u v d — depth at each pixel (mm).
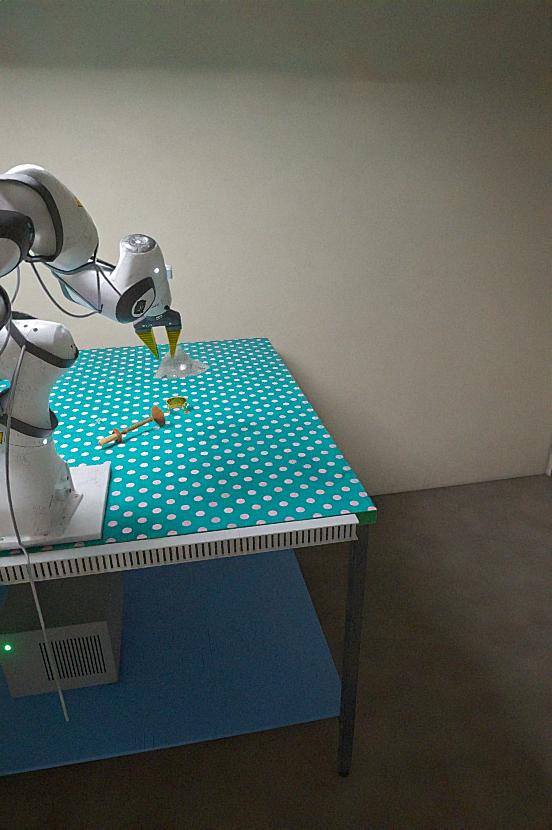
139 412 1647
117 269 1105
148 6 1866
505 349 2700
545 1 2108
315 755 1617
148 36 1901
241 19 1937
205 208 2167
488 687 1822
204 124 2048
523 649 1964
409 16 2038
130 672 1611
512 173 2358
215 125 2057
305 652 1676
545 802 1480
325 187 2227
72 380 1894
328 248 2328
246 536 1104
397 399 2688
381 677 1866
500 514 2726
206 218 2183
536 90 2238
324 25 1996
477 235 2438
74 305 2212
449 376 2696
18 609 1520
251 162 2134
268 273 2319
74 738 1420
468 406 2788
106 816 1459
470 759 1598
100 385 1849
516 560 2409
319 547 2506
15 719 1469
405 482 2897
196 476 1309
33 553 1057
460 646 1982
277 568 2028
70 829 1428
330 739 1663
